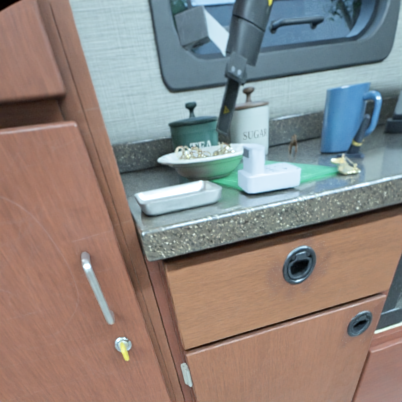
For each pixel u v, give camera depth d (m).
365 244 0.501
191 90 0.709
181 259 0.412
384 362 0.769
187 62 0.672
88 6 0.580
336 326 0.612
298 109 0.808
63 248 0.352
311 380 0.708
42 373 0.450
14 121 0.288
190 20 0.436
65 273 0.370
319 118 0.822
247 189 0.417
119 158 0.728
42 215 0.325
